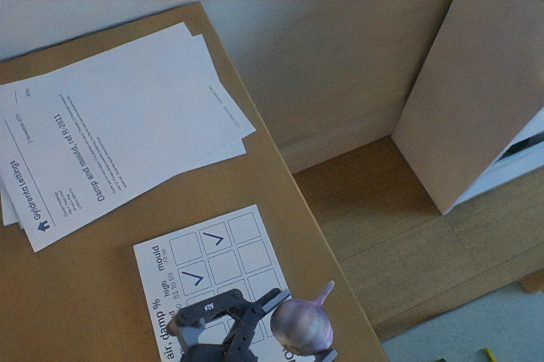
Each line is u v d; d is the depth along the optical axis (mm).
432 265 1274
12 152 574
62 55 650
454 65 1039
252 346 472
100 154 573
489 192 1375
